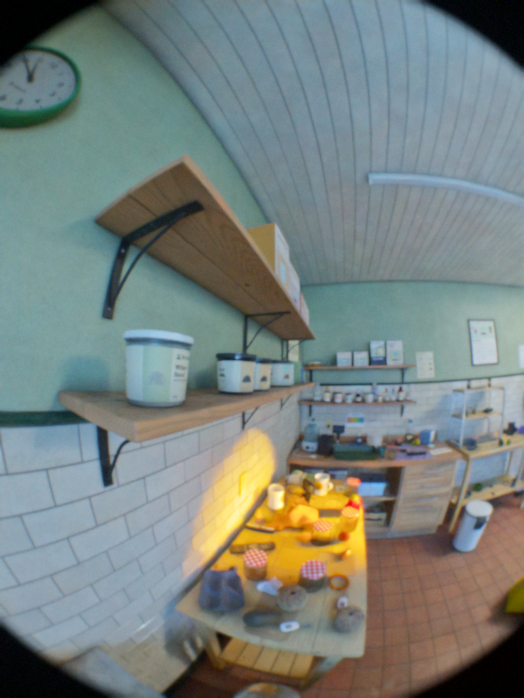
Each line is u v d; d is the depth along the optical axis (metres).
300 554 0.577
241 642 0.310
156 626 0.201
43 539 0.125
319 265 1.962
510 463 1.088
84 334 0.302
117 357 0.373
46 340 0.229
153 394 0.236
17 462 0.144
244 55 0.263
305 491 1.094
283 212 1.257
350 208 1.141
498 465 1.235
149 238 0.376
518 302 1.371
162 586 0.313
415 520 1.173
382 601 0.563
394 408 1.924
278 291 0.684
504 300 1.480
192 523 0.514
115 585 0.198
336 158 0.773
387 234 1.333
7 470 0.122
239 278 0.593
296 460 1.645
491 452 0.995
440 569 0.619
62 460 0.224
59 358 0.252
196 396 0.403
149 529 0.360
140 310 0.433
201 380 0.653
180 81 0.347
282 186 1.022
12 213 0.130
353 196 1.029
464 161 0.485
